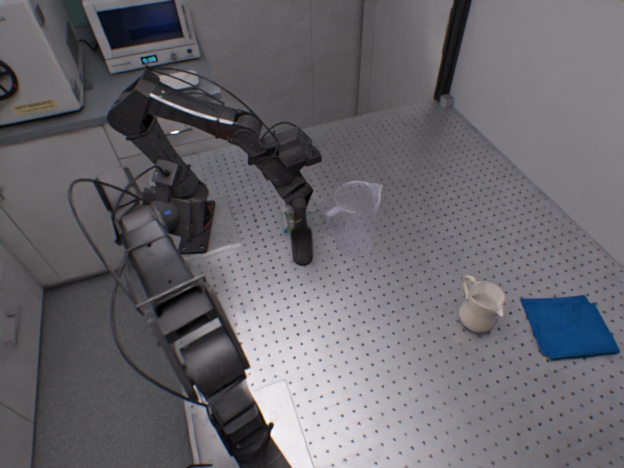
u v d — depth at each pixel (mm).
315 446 816
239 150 1423
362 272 1084
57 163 1595
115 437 1644
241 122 896
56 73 1372
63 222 1788
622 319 982
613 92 974
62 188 1675
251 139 898
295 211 962
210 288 488
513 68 1240
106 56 1639
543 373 902
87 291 2093
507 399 867
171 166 762
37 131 1466
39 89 1388
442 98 1553
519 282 1054
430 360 925
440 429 832
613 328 967
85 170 1655
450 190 1276
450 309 1008
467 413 851
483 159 1368
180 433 1649
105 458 1596
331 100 2587
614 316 987
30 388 1631
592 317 976
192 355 490
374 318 999
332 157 1390
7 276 1702
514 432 826
